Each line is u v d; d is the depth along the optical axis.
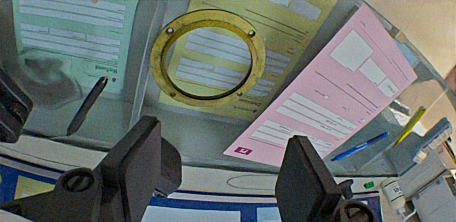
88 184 0.051
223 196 0.474
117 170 0.057
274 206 0.524
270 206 0.519
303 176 0.071
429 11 1.108
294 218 0.071
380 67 0.280
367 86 0.304
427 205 0.796
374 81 0.298
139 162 0.069
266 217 0.501
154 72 0.242
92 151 0.332
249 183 0.469
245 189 0.489
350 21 0.225
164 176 0.285
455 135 2.455
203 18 0.206
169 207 0.426
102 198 0.054
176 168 0.320
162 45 0.221
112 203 0.054
